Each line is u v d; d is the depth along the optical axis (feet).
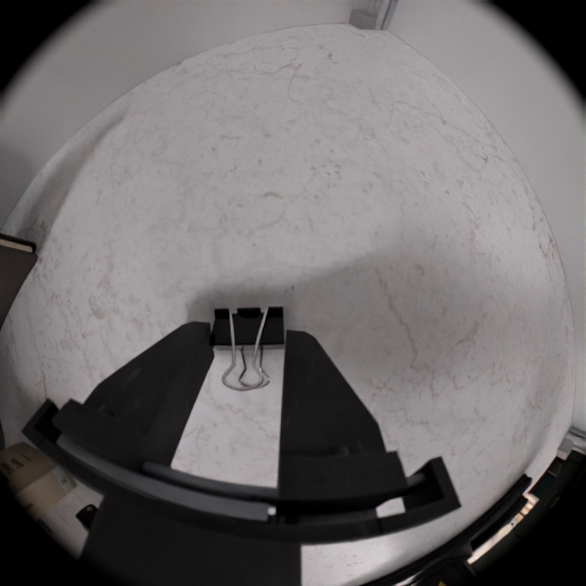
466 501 0.404
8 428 0.350
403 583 0.276
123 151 0.463
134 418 0.179
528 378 0.445
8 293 0.369
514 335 0.454
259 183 0.462
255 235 0.453
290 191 0.462
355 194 0.466
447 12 0.262
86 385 0.412
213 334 0.384
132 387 0.218
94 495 0.368
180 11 0.288
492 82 0.377
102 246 0.442
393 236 0.461
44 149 0.402
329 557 0.380
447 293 0.456
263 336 0.381
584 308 0.395
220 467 0.410
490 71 0.347
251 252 0.450
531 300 0.465
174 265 0.444
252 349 0.412
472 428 0.430
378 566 0.370
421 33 0.442
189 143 0.467
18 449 0.285
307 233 0.456
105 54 0.285
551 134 0.292
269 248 0.451
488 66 0.337
